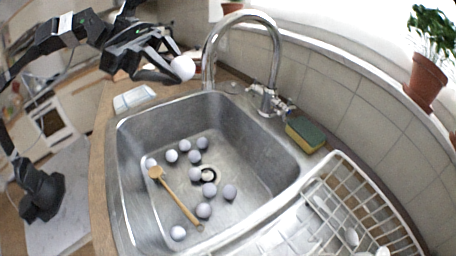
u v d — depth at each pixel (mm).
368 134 259
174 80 215
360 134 280
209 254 182
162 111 479
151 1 1368
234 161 526
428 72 80
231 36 573
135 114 433
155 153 543
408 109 149
